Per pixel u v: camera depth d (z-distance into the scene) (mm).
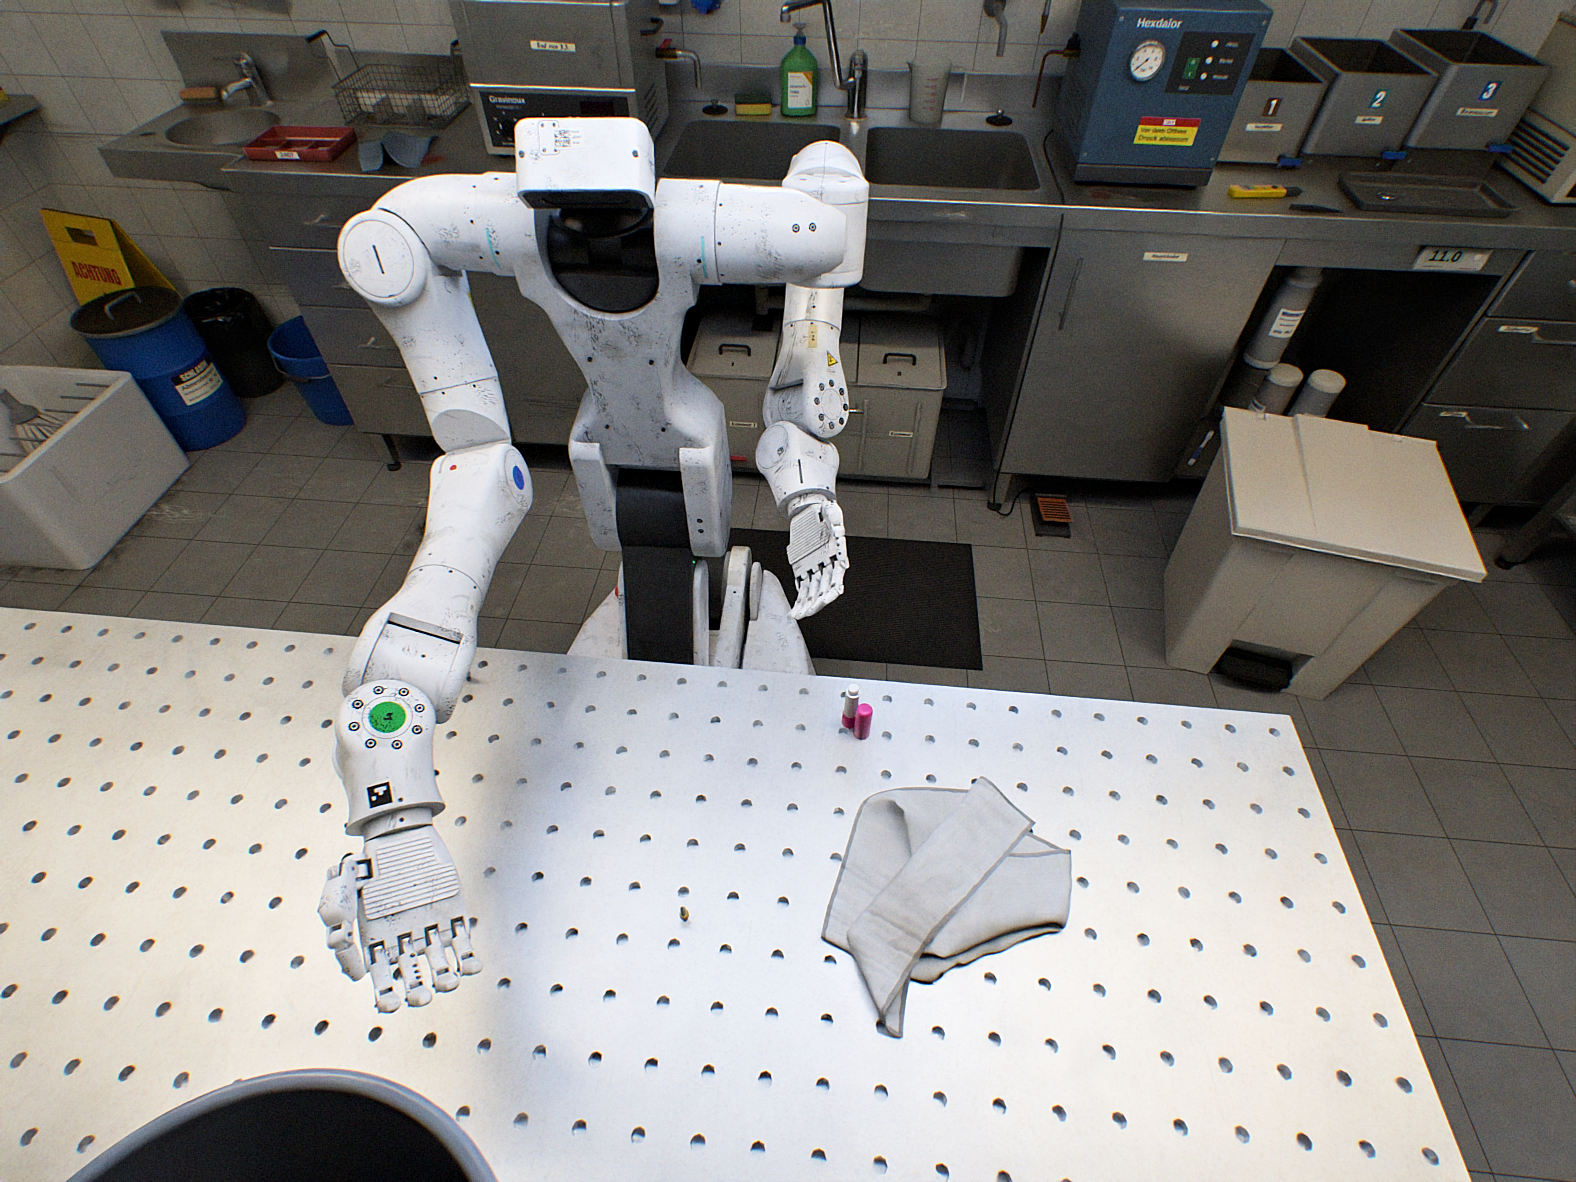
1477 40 1825
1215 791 876
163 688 961
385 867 640
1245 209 1664
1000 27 1751
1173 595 2030
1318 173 1799
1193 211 1647
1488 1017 1442
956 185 2071
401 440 2573
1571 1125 1332
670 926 775
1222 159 1805
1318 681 1859
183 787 872
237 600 2104
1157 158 1673
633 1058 698
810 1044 707
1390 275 2074
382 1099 445
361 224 813
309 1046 703
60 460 2060
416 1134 468
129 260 2479
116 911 782
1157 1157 652
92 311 2288
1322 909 790
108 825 842
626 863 817
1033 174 1822
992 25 1940
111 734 917
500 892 796
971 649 2002
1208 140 1640
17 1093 678
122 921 775
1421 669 1973
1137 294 1802
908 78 2027
